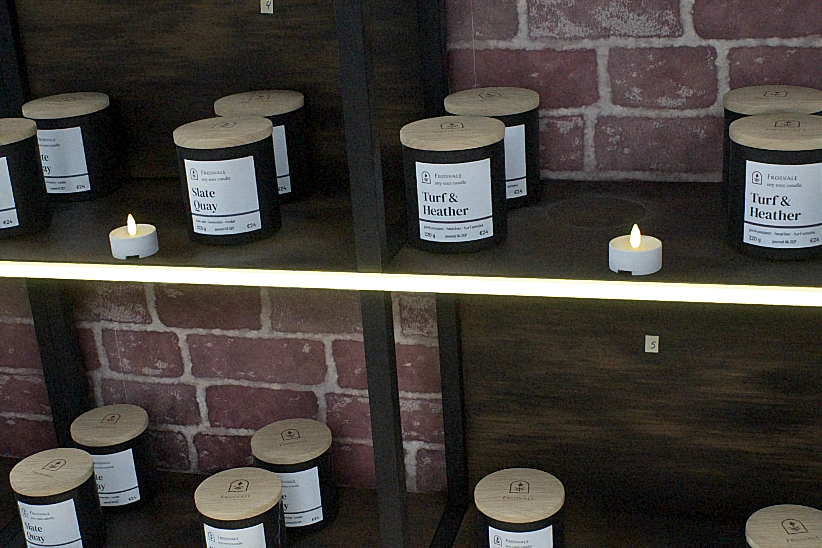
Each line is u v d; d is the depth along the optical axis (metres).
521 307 1.104
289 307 1.197
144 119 1.136
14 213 0.997
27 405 1.336
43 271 0.935
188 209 0.949
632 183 1.032
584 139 1.053
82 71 1.134
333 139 1.092
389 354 0.889
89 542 1.139
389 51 1.046
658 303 1.067
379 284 0.860
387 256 0.876
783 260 0.827
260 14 1.065
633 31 1.006
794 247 0.822
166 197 1.089
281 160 1.028
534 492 1.036
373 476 1.246
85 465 1.136
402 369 1.189
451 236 0.882
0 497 1.265
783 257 0.826
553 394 1.129
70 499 1.112
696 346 1.072
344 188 1.077
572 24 1.018
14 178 0.989
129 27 1.104
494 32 1.038
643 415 1.112
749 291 0.789
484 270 0.850
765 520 0.969
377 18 1.038
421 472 1.228
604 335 1.092
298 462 1.130
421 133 0.880
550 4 1.017
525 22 1.028
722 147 1.023
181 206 1.058
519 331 1.114
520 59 1.041
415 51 1.040
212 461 1.295
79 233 1.001
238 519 1.040
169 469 1.316
